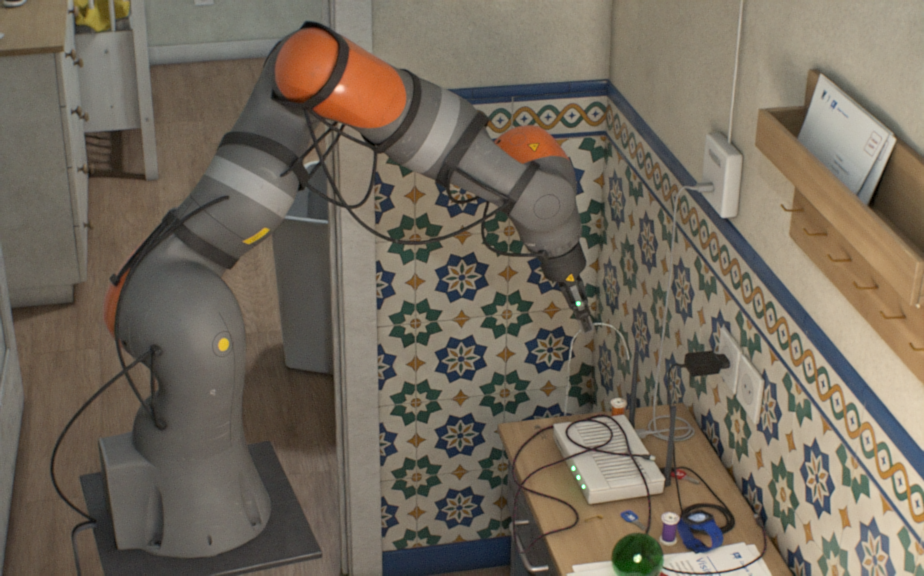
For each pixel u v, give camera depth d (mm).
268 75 2251
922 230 1807
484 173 2306
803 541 2285
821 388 2174
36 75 4315
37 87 4332
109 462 2268
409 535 3485
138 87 5339
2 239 4527
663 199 2788
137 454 2285
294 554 2317
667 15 2671
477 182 2298
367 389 3261
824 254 2090
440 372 3294
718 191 2431
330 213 3093
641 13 2810
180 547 2295
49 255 4587
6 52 4251
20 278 4600
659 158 2788
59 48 4281
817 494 2219
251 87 6369
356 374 3237
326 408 4175
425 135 2275
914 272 1695
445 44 2942
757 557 2328
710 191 2452
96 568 3536
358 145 2990
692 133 2606
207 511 2291
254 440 4029
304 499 3799
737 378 2484
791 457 2305
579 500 2467
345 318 3167
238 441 2313
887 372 1965
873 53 1918
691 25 2558
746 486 2503
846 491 2119
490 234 3161
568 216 2370
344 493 3429
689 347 2723
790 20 2160
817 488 2218
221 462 2285
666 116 2730
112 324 2213
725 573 2299
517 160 2358
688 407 2757
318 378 4313
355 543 3449
